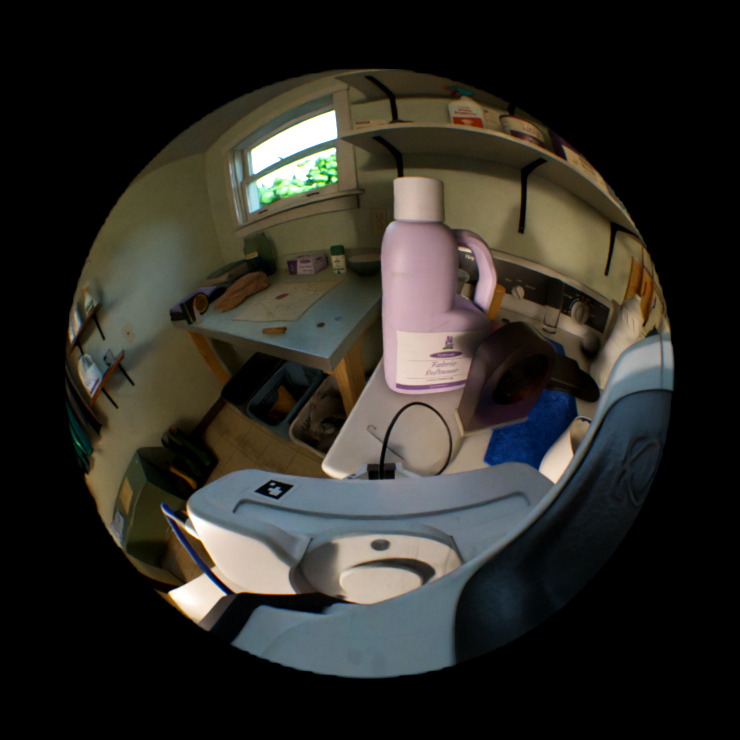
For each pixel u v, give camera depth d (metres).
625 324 0.139
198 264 0.913
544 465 0.154
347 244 0.779
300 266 0.792
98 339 0.297
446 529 0.060
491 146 0.192
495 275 0.188
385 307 0.220
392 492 0.093
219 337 0.546
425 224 0.143
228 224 0.854
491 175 0.345
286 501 0.081
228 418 1.370
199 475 0.959
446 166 0.392
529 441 0.213
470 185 0.414
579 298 0.338
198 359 1.151
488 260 0.176
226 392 1.263
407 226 0.147
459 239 0.162
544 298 0.409
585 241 0.291
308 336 0.436
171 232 0.589
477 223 0.511
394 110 0.234
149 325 0.695
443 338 0.220
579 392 0.242
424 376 0.264
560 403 0.244
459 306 0.211
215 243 0.966
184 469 0.995
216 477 1.001
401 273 0.173
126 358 0.557
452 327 0.210
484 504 0.070
